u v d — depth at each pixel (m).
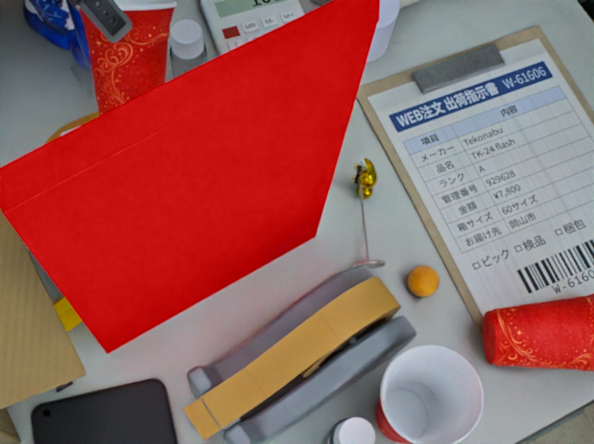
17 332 0.573
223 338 0.676
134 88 0.571
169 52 0.765
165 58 0.582
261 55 0.362
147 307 0.615
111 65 0.562
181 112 0.369
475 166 0.722
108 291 0.534
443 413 0.616
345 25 0.380
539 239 0.699
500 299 0.682
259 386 0.576
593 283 0.686
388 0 0.716
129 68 0.562
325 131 0.491
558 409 0.655
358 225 0.708
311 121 0.464
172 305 0.648
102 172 0.380
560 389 0.660
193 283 0.625
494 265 0.691
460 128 0.734
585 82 0.755
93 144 0.351
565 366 0.626
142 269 0.532
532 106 0.742
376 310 0.562
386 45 0.751
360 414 0.655
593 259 0.693
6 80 0.757
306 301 0.604
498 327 0.623
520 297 0.682
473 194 0.713
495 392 0.660
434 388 0.622
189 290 0.636
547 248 0.696
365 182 0.667
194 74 0.345
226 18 0.757
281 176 0.519
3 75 0.759
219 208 0.510
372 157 0.729
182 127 0.383
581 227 0.703
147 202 0.440
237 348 0.627
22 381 0.557
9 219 0.370
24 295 0.588
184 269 0.582
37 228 0.394
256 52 0.357
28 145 0.734
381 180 0.721
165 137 0.383
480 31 0.773
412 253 0.699
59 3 0.699
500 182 0.717
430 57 0.763
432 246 0.701
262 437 0.597
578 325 0.608
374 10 0.381
